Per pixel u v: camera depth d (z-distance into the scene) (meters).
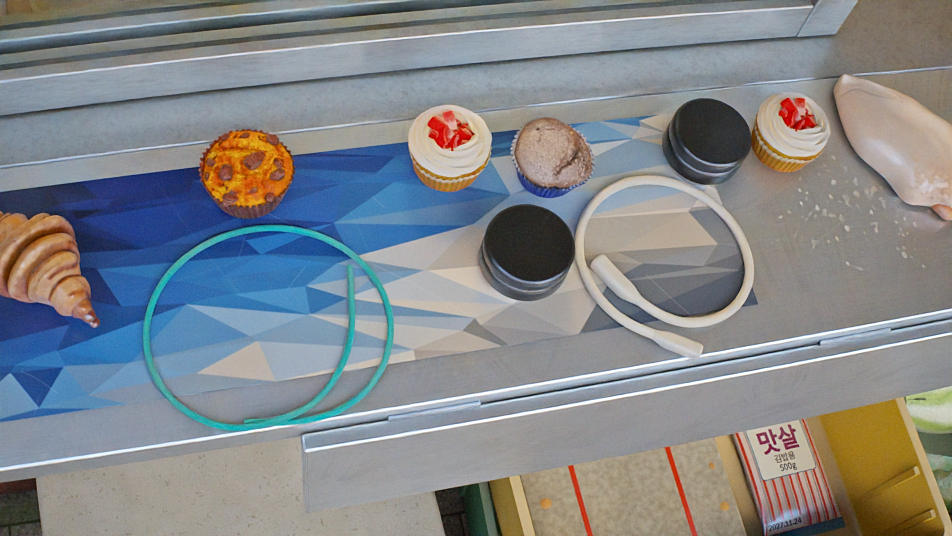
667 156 0.866
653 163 0.875
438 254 0.807
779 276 0.844
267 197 0.770
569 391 0.790
